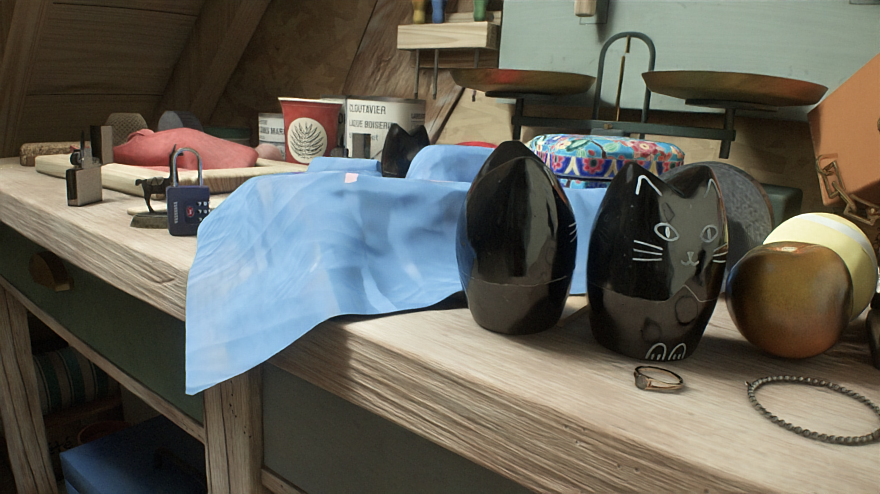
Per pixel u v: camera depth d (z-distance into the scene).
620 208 0.256
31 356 0.906
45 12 0.837
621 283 0.256
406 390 0.265
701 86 0.522
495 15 0.855
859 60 0.578
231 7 1.087
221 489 0.446
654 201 0.250
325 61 1.110
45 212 0.515
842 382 0.249
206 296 0.334
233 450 0.425
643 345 0.261
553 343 0.279
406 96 0.994
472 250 0.269
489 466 0.242
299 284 0.308
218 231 0.386
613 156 0.456
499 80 0.656
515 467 0.234
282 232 0.350
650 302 0.252
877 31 0.561
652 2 0.707
